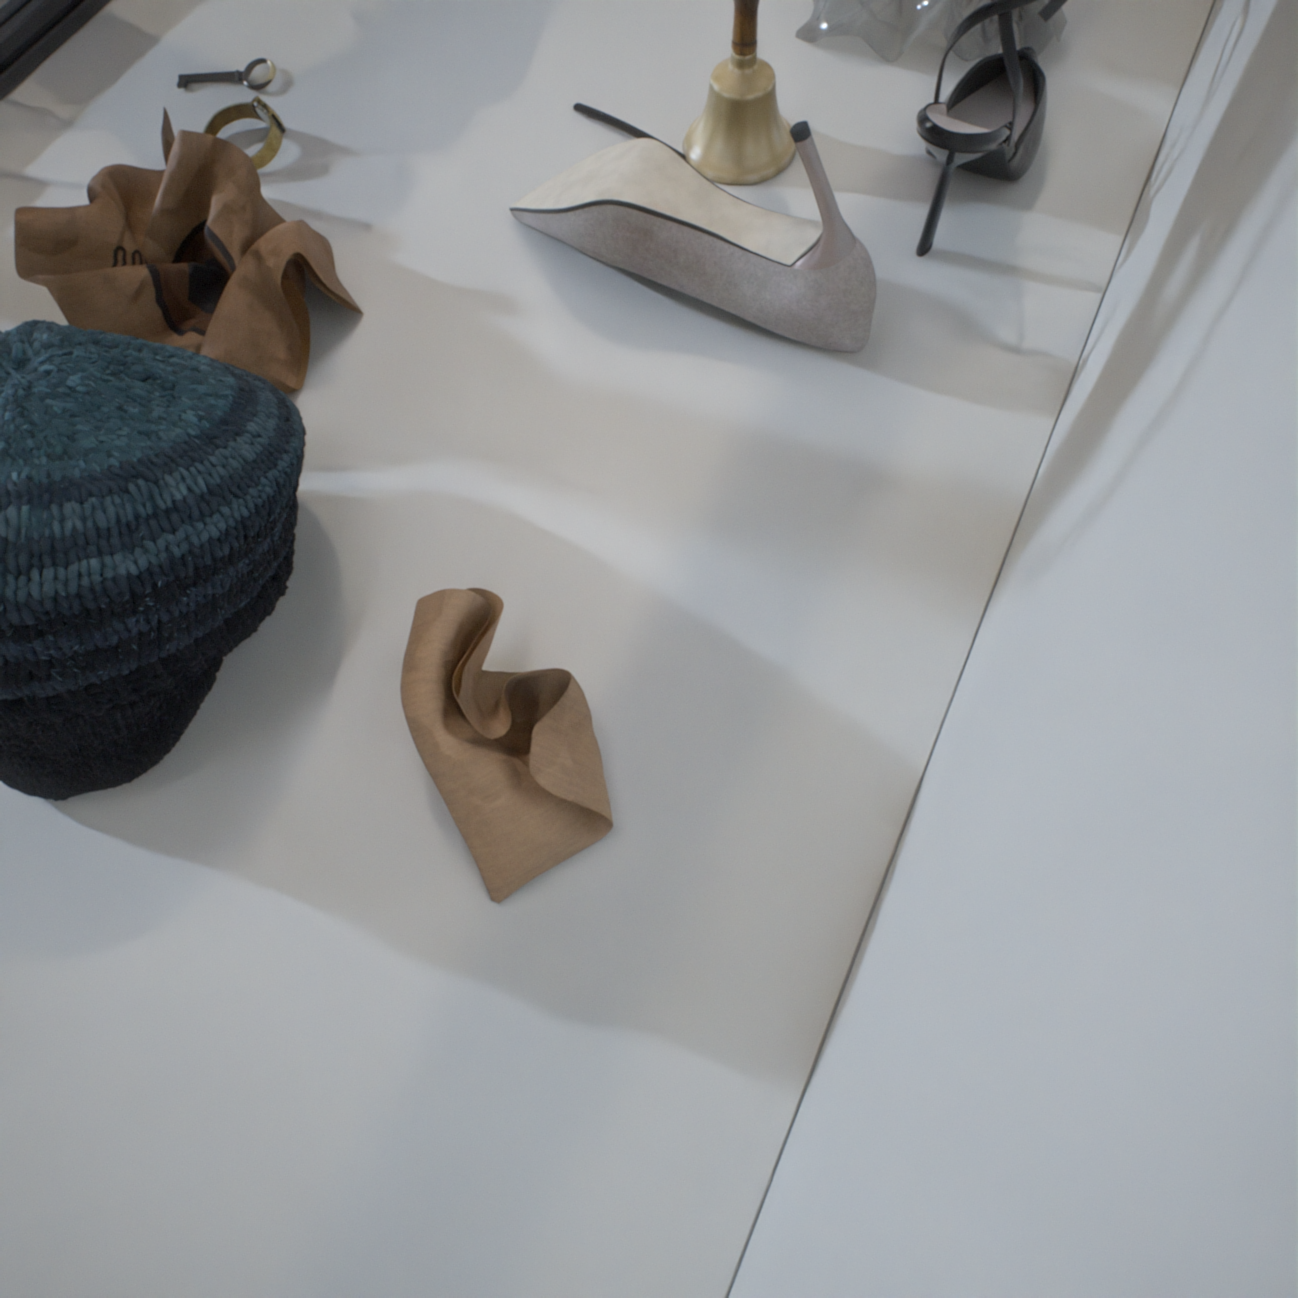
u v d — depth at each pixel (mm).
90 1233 392
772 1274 304
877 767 461
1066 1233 121
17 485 360
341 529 533
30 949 442
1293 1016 94
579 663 492
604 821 452
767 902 436
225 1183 398
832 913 433
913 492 527
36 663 382
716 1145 396
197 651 431
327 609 512
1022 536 475
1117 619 225
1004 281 589
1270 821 115
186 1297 381
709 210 534
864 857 443
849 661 485
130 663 404
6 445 368
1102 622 238
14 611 361
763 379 565
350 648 501
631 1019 418
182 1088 414
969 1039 199
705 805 457
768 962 425
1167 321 328
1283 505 153
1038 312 577
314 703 489
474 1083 410
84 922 446
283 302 548
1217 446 204
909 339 573
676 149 644
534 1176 394
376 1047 418
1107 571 257
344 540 530
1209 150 402
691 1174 392
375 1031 420
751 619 498
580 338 585
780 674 484
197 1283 383
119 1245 390
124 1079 417
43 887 454
